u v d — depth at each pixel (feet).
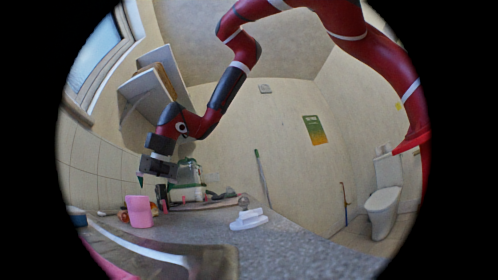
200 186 2.819
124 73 1.092
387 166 1.711
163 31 1.892
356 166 3.682
